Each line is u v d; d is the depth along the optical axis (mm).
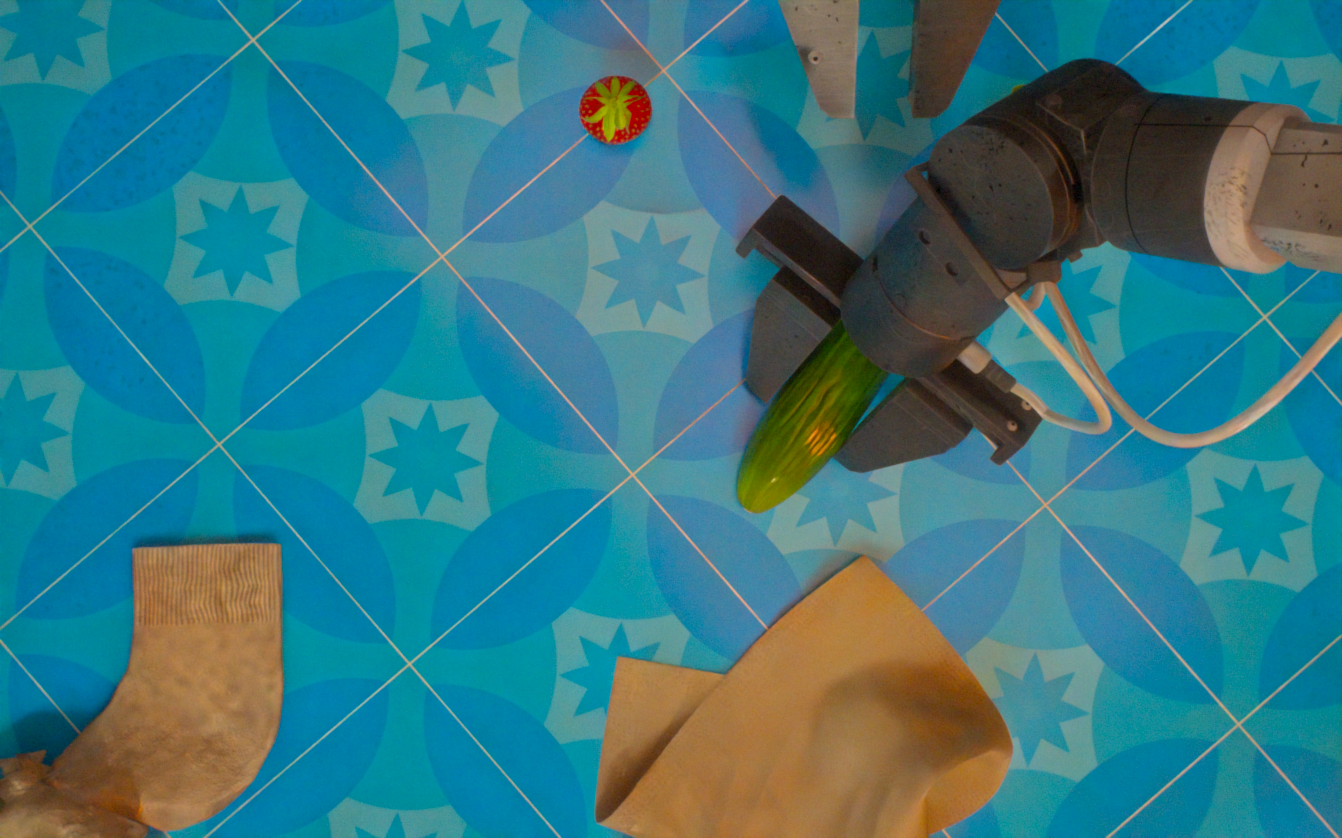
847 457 872
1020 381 905
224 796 880
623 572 901
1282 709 900
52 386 902
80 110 907
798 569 901
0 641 898
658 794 880
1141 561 902
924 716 875
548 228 906
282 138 907
